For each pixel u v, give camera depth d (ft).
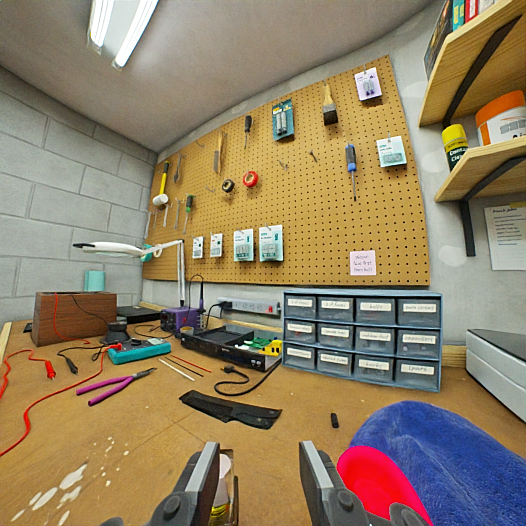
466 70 1.164
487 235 1.383
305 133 2.362
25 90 2.484
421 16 1.781
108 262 3.608
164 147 4.390
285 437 0.820
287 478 0.599
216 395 1.180
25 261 2.428
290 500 0.525
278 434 0.841
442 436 0.683
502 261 1.309
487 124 1.235
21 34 2.061
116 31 1.869
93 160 3.284
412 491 0.304
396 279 1.711
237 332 2.581
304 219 2.265
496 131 1.191
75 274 3.046
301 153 2.366
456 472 0.594
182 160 3.790
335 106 2.010
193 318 2.753
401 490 0.313
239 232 2.584
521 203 1.277
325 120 2.055
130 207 4.044
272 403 1.114
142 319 3.006
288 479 0.595
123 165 3.852
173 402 1.054
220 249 2.736
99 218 3.455
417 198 1.661
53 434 0.718
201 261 3.116
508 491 0.540
